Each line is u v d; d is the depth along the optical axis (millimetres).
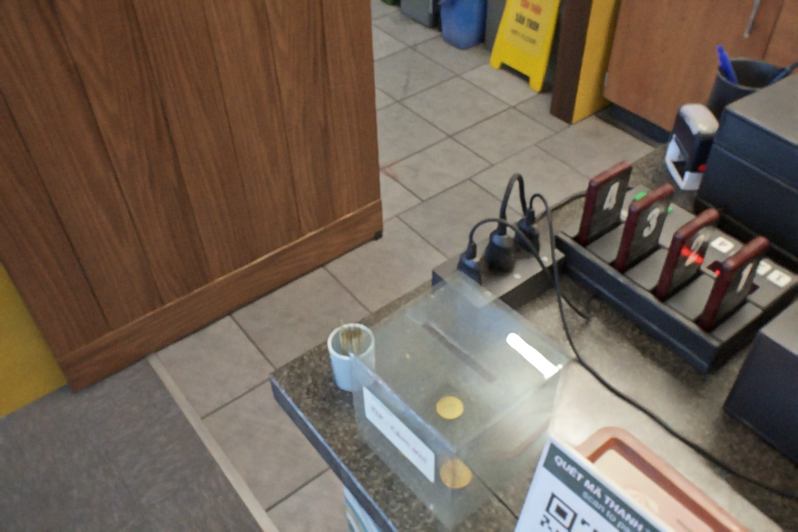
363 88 1866
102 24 1376
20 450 1720
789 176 738
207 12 1492
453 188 2397
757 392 619
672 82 2319
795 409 595
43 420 1779
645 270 731
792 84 795
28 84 1353
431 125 2664
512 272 743
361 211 2112
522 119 2680
